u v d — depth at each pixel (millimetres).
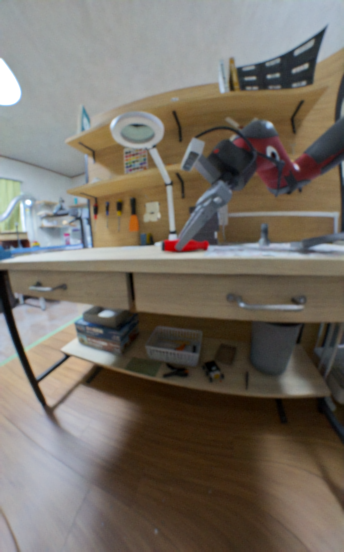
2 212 2029
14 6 716
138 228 866
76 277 335
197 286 260
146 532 277
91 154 891
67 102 1290
